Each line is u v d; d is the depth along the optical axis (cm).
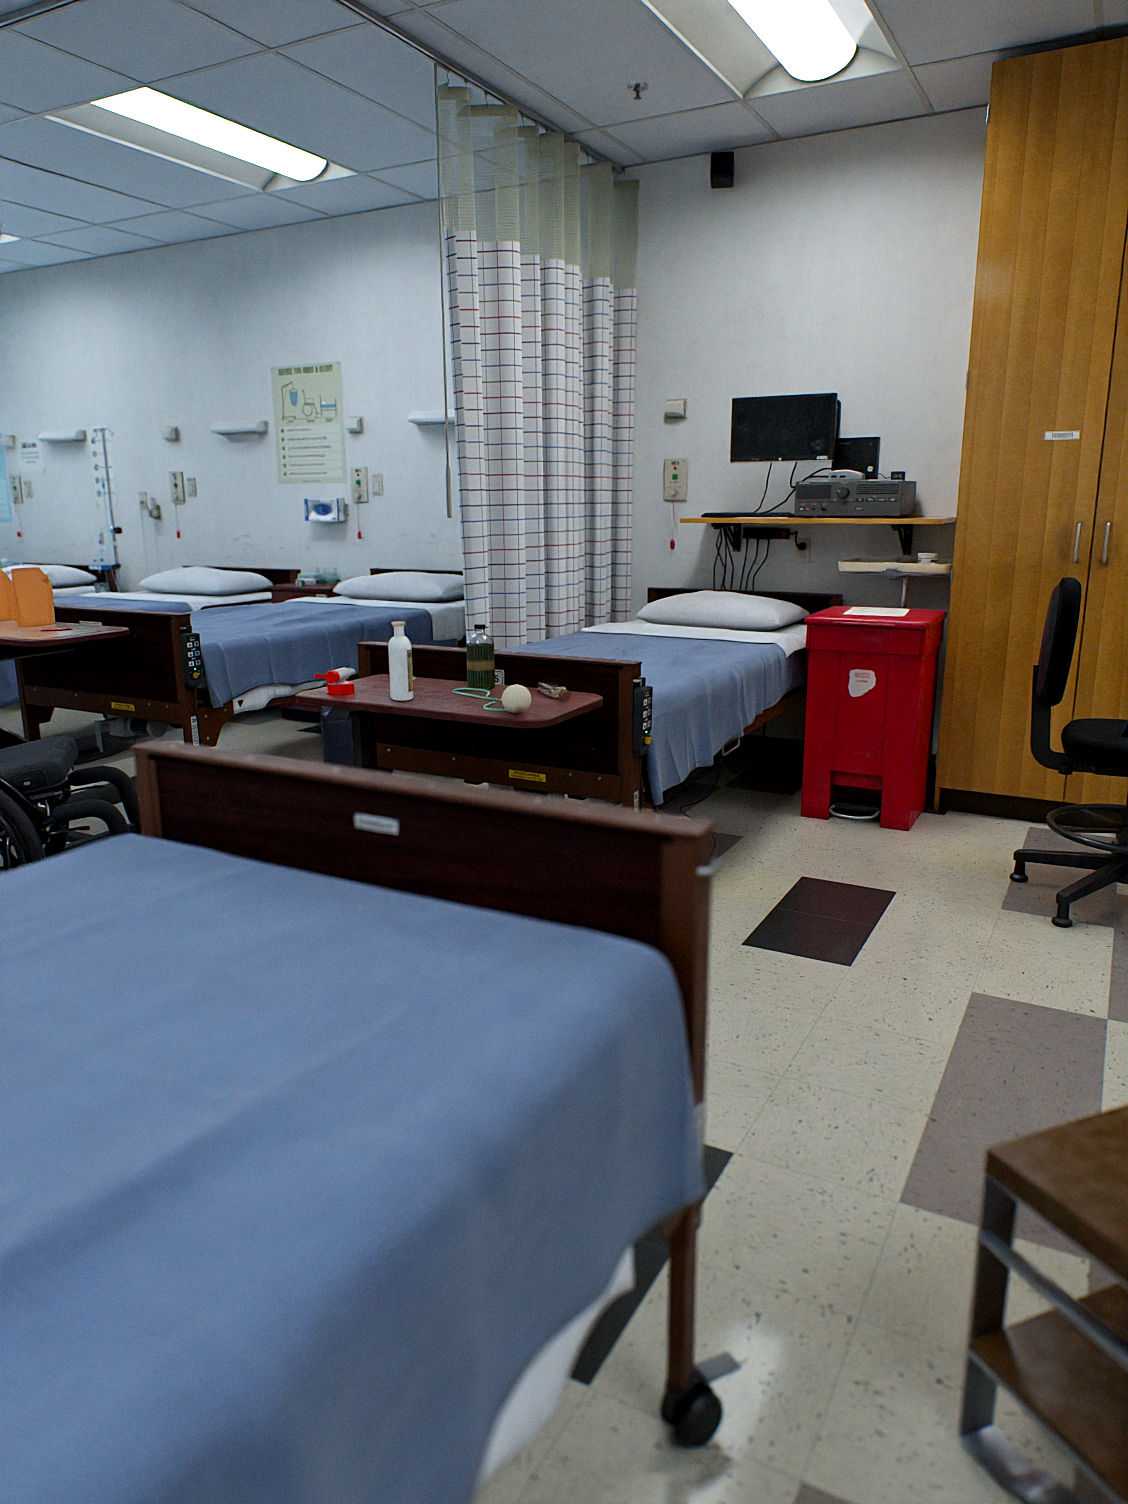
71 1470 52.9
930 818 402.7
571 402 441.8
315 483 596.1
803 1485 131.7
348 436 578.3
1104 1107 212.3
